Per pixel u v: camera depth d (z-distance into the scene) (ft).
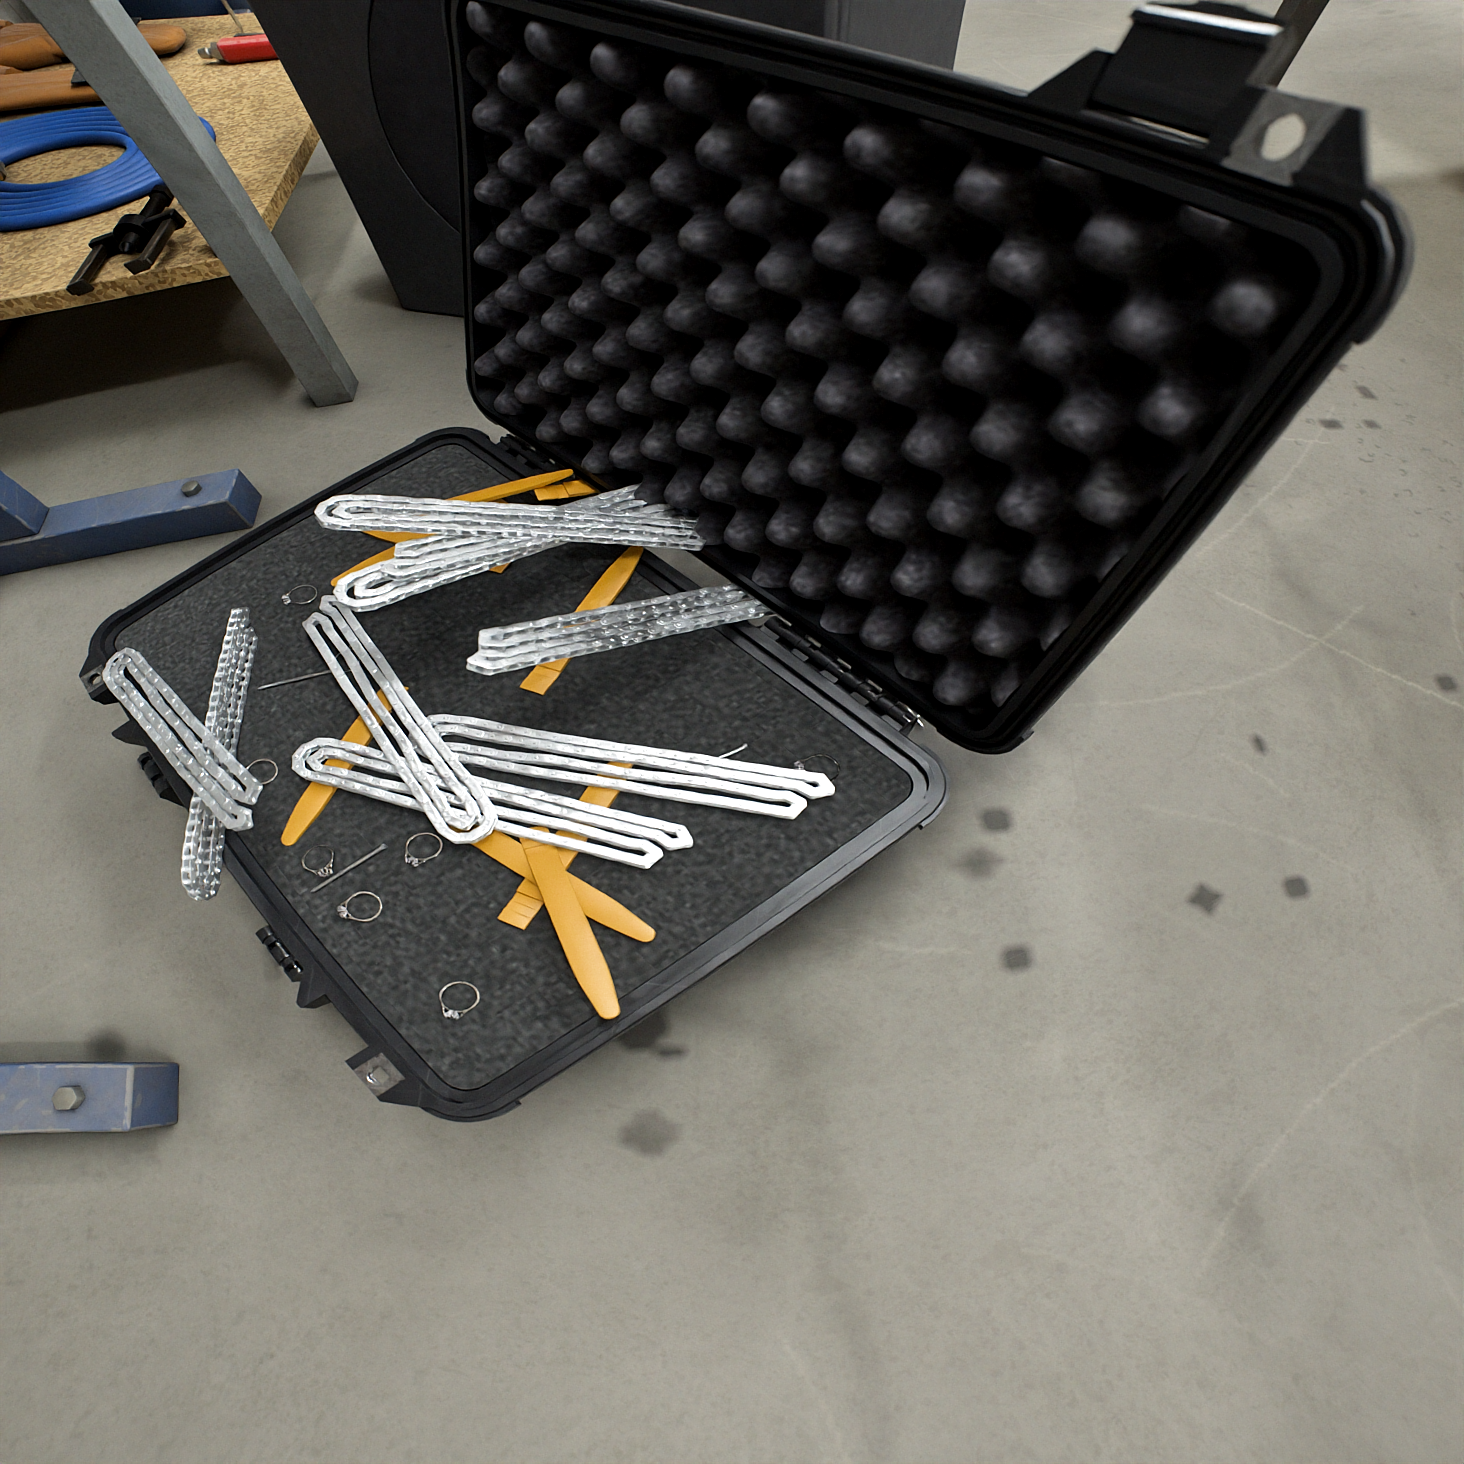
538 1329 1.320
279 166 2.271
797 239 1.050
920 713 1.446
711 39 0.875
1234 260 0.681
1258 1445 1.182
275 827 1.455
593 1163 1.484
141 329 3.048
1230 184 0.621
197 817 1.348
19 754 2.016
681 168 1.047
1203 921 1.648
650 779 1.437
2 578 2.358
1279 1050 1.495
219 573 1.769
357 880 1.400
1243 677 1.929
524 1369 1.286
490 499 1.750
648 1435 1.227
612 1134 1.513
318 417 2.598
